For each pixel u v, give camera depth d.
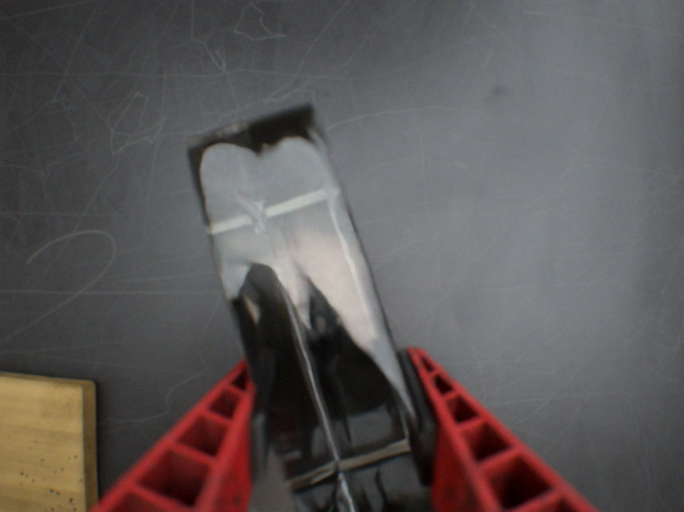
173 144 0.189
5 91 0.193
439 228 0.185
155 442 0.176
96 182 0.187
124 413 0.177
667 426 0.176
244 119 0.190
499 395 0.178
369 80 0.192
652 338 0.180
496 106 0.190
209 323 0.181
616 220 0.185
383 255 0.184
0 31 0.196
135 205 0.186
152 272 0.183
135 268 0.183
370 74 0.192
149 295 0.182
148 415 0.177
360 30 0.194
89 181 0.187
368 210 0.186
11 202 0.187
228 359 0.179
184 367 0.179
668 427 0.176
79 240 0.185
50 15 0.197
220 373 0.179
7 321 0.181
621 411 0.177
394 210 0.186
